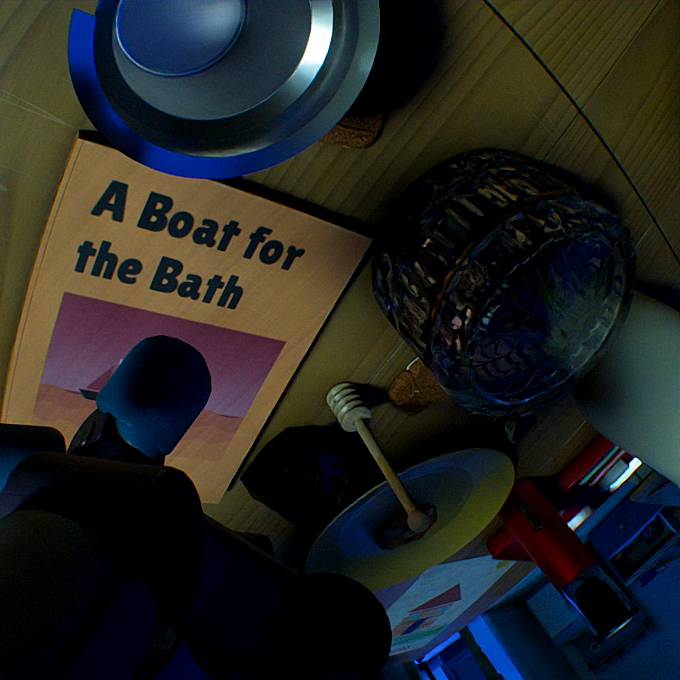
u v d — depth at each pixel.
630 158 0.336
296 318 0.286
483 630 3.556
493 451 0.445
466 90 0.258
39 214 0.209
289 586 0.067
